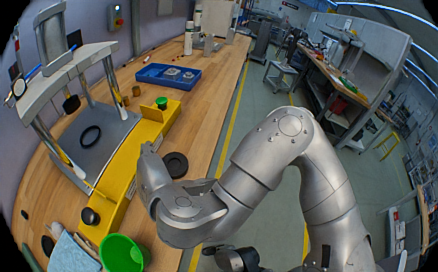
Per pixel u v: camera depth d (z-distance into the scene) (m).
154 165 0.183
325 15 2.416
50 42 0.083
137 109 0.473
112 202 0.226
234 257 0.366
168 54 0.853
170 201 0.134
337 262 0.071
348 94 1.248
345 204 0.100
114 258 0.139
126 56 0.720
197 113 0.511
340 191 0.108
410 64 2.714
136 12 0.558
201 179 0.235
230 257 0.368
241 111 1.974
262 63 3.523
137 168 0.193
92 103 0.383
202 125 0.477
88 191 0.229
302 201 0.135
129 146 0.324
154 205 0.155
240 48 1.184
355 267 0.060
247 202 0.142
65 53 0.137
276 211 1.153
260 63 3.487
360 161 1.793
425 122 2.212
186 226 0.114
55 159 0.232
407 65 3.161
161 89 0.573
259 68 3.211
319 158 0.135
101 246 0.125
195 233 0.119
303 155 0.146
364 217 1.116
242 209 0.140
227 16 1.168
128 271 0.133
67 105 0.205
